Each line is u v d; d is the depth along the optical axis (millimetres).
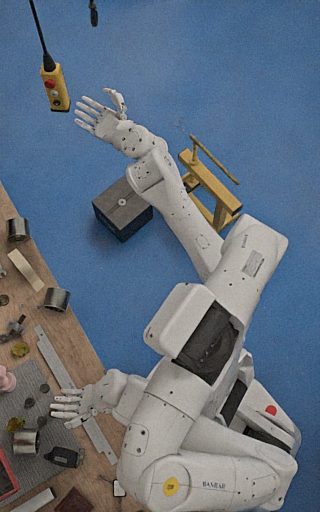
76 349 1570
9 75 3047
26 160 2845
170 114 2924
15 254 1595
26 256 1679
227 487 919
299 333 2477
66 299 1572
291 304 2527
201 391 916
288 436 1887
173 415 894
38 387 1530
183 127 2892
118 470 937
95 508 1418
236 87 2975
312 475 2262
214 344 917
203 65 3035
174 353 880
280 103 2930
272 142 2843
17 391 1528
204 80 2998
